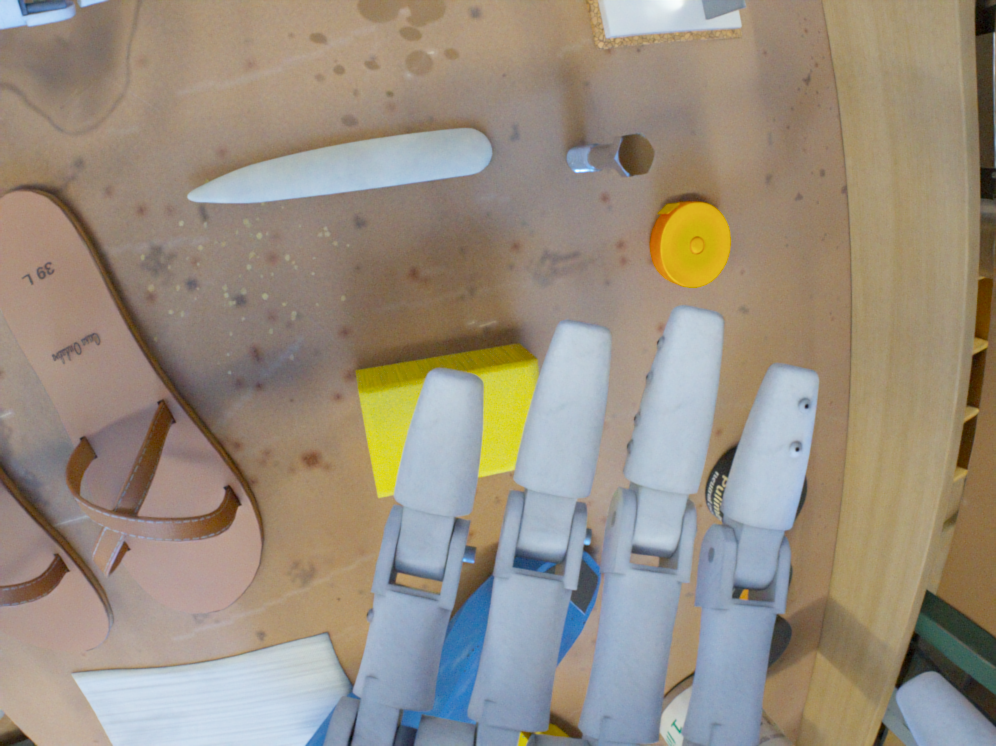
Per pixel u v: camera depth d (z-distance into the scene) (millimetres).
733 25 281
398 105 258
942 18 229
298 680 333
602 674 87
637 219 310
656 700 84
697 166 311
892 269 329
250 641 316
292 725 344
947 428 312
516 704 82
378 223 271
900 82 272
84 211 227
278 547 304
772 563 93
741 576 94
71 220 220
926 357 319
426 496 91
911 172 289
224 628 309
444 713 279
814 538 445
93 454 251
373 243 273
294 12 230
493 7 255
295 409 285
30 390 239
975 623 385
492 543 344
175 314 254
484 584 319
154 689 305
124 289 243
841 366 393
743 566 93
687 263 311
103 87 213
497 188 283
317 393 286
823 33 310
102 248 234
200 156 238
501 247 292
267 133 244
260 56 232
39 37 196
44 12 139
